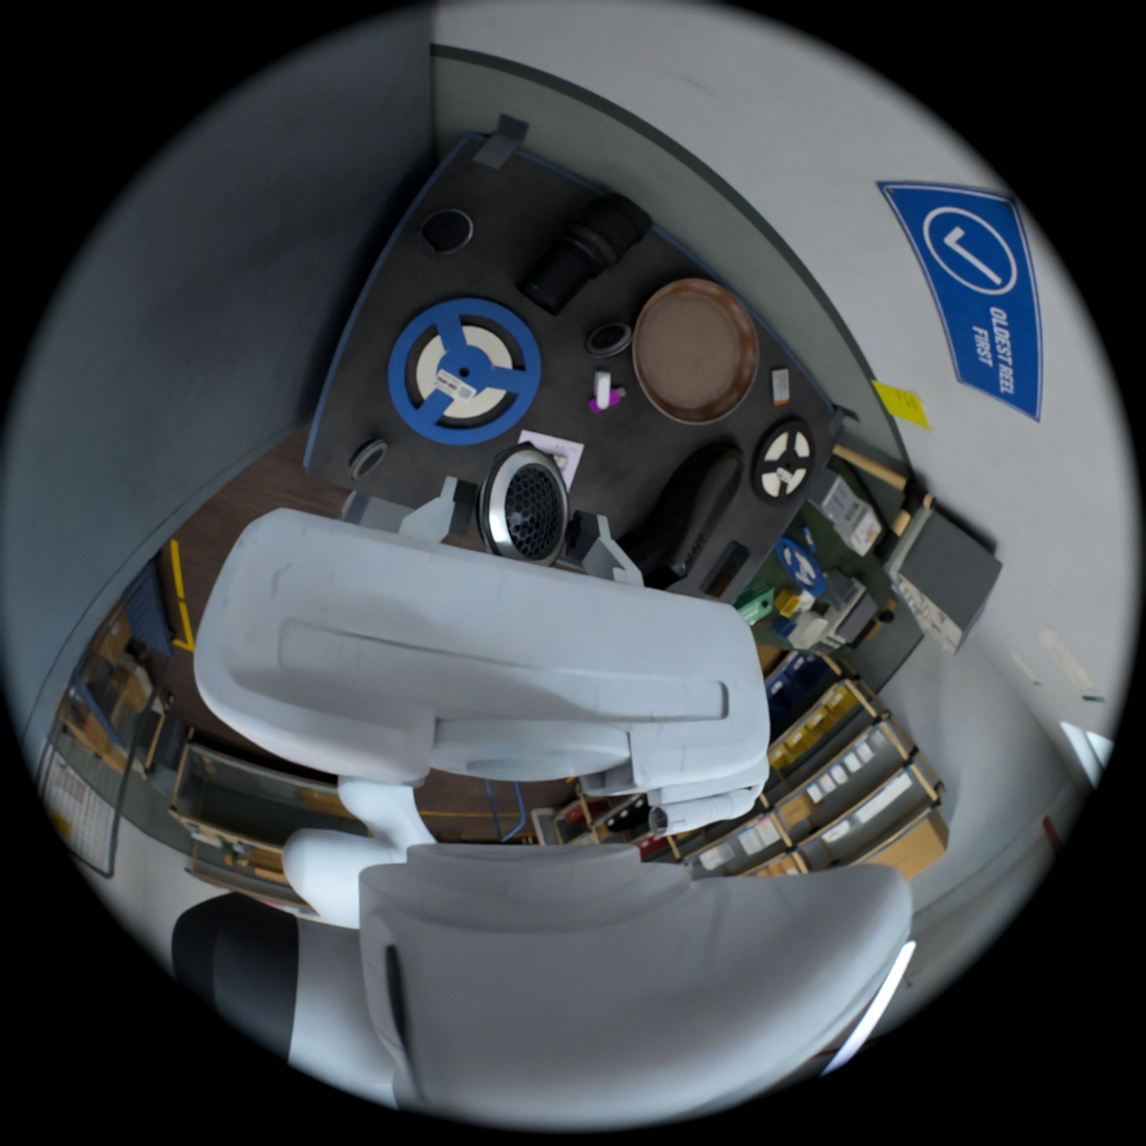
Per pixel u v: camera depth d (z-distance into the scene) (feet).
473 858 0.214
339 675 0.254
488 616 0.341
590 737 0.257
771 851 5.923
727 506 1.703
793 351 1.591
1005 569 1.201
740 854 6.557
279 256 0.514
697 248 1.157
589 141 0.657
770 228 0.742
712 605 0.481
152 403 0.333
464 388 1.258
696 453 1.708
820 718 5.475
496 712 0.292
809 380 1.659
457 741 0.239
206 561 3.886
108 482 0.260
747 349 1.420
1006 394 0.436
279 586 0.265
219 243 0.271
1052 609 0.711
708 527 1.655
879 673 5.605
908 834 2.834
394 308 1.037
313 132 0.226
